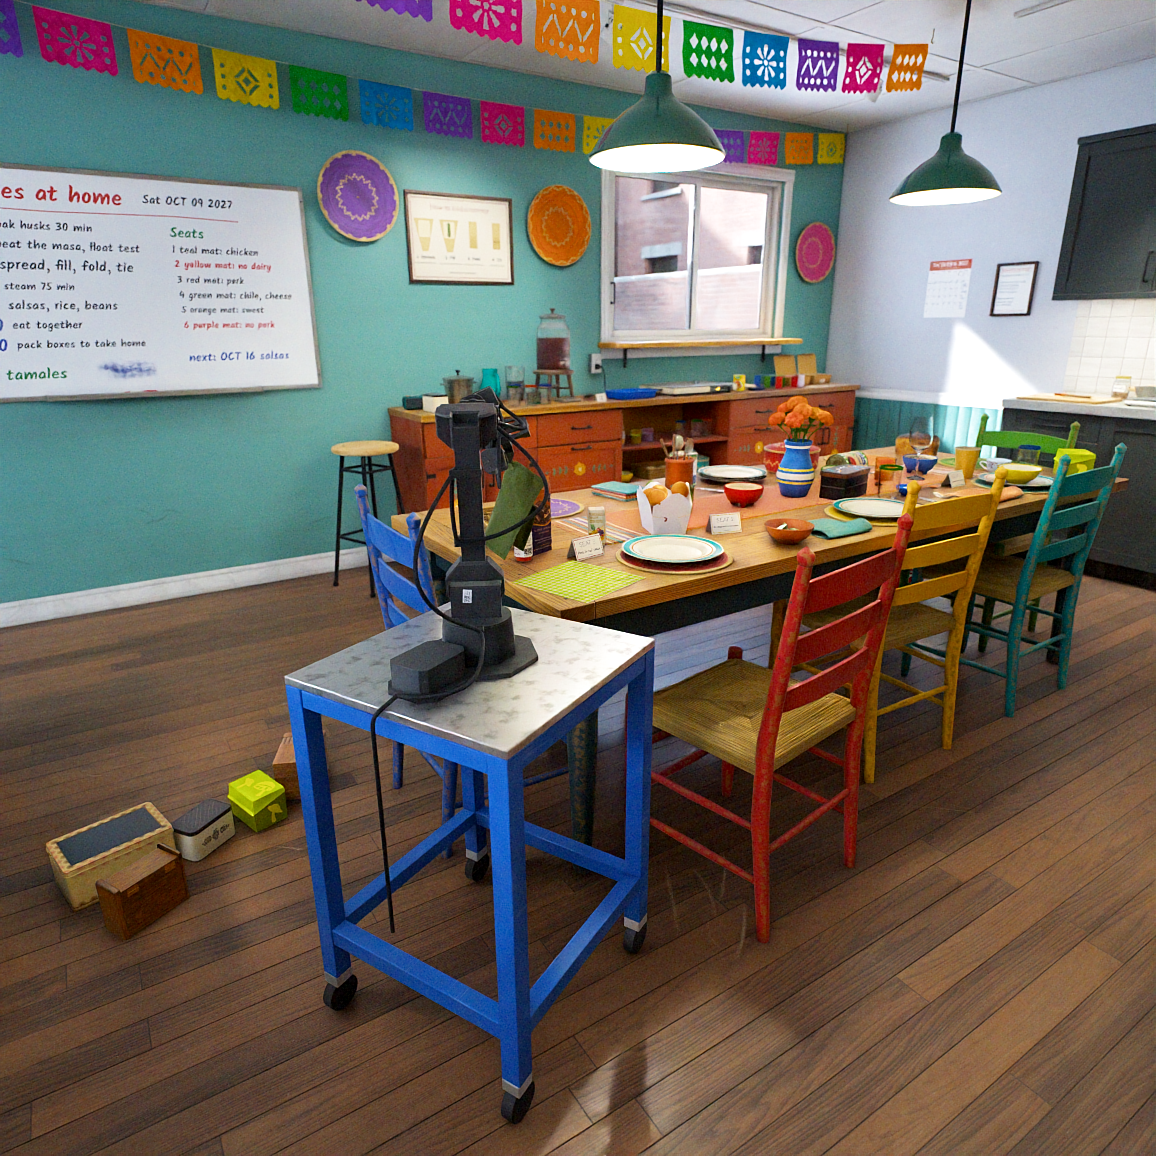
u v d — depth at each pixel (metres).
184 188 3.496
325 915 1.473
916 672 3.033
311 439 4.098
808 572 1.420
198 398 3.758
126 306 3.493
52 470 3.514
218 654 3.244
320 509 4.220
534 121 4.142
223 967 1.659
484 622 1.342
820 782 2.312
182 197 3.501
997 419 5.017
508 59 3.996
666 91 1.931
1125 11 3.431
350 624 3.560
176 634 3.458
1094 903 1.824
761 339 5.464
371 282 4.056
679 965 1.656
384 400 4.255
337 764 2.424
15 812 2.195
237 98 3.411
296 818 2.160
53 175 3.238
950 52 3.937
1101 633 3.398
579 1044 1.476
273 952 1.698
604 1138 1.305
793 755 1.674
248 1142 1.303
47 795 2.274
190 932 1.756
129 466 3.675
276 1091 1.389
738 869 1.727
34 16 2.977
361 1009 1.555
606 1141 1.300
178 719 2.709
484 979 1.624
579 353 4.847
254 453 3.962
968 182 2.488
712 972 1.638
